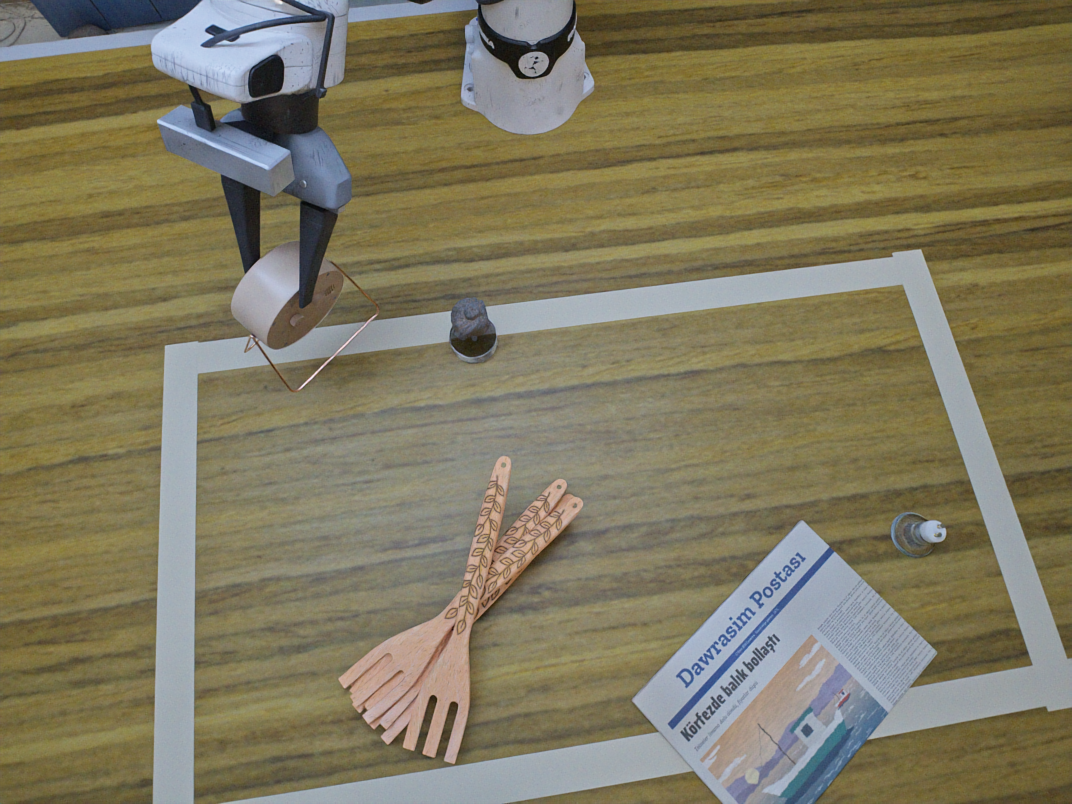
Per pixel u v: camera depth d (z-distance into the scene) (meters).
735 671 0.651
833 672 0.651
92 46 0.905
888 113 0.881
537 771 0.626
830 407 0.747
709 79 0.895
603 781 0.624
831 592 0.676
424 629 0.633
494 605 0.674
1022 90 0.898
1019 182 0.849
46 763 0.622
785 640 0.660
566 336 0.771
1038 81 0.904
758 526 0.703
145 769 0.622
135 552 0.686
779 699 0.643
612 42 0.914
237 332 0.767
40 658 0.652
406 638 0.633
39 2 1.880
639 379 0.755
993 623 0.674
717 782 0.619
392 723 0.638
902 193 0.841
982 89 0.897
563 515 0.643
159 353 0.758
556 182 0.839
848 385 0.756
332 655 0.657
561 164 0.848
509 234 0.814
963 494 0.717
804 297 0.791
